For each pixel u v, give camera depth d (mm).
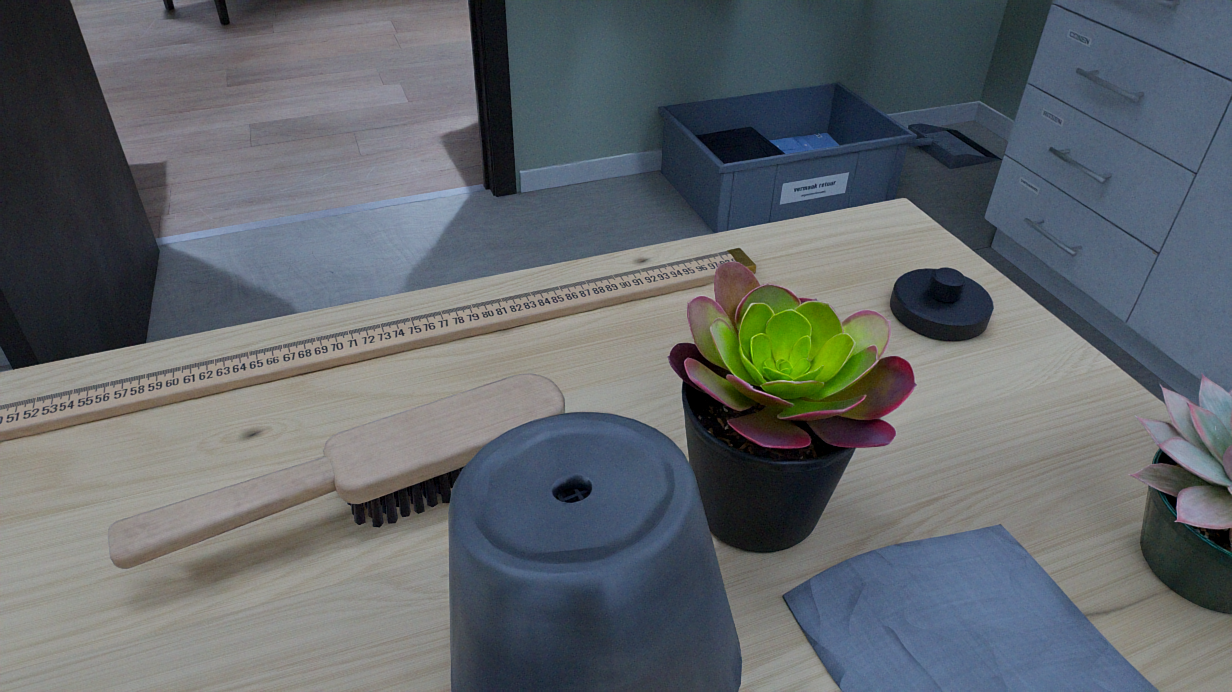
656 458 305
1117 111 1826
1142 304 1872
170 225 2400
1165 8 1667
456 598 295
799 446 360
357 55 3450
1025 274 2264
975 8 2758
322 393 523
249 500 409
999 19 2819
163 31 3677
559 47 2345
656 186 2609
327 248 2313
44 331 1376
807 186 2396
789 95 2668
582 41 2358
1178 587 411
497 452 313
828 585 417
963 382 539
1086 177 1942
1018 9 2750
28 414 492
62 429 495
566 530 279
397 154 2757
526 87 2381
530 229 2403
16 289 1295
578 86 2435
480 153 2769
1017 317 595
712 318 419
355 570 422
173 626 395
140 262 2059
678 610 282
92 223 1738
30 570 417
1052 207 2056
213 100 3089
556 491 301
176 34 3646
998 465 483
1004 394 531
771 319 415
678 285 610
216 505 406
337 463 428
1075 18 1874
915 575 422
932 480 474
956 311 572
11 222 1322
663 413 514
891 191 2524
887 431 370
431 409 460
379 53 3469
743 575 423
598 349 560
